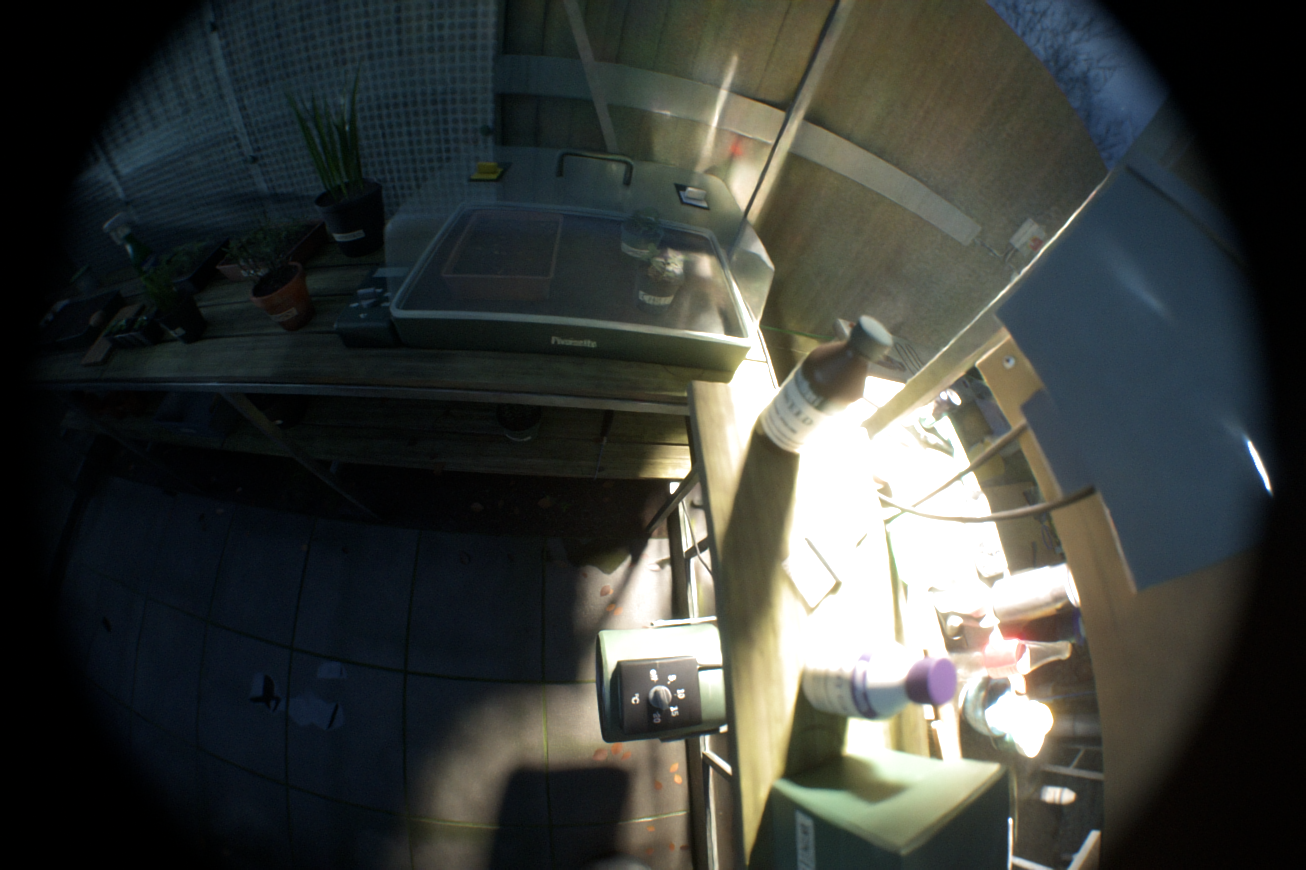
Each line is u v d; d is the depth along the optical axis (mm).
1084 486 98
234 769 394
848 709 169
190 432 576
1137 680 70
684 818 717
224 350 357
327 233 555
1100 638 107
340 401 811
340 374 398
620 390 488
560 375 479
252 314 406
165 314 273
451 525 1055
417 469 1117
